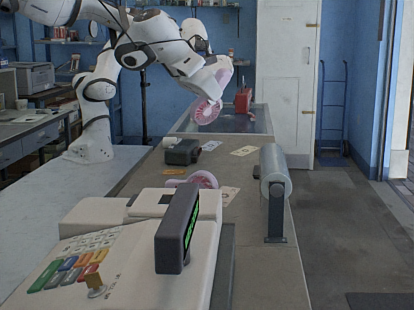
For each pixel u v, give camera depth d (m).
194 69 0.916
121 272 0.542
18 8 0.819
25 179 1.385
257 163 1.448
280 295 0.733
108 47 1.571
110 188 1.318
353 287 2.050
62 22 0.884
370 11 3.575
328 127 4.312
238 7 3.948
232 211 1.066
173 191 0.785
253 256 0.857
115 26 0.997
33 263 0.897
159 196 0.761
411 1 3.220
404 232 2.617
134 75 4.242
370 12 3.575
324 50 4.153
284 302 0.715
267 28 3.515
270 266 0.822
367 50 3.647
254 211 1.068
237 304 0.708
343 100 4.251
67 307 0.493
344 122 4.023
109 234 0.662
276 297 0.728
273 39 3.532
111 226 0.702
